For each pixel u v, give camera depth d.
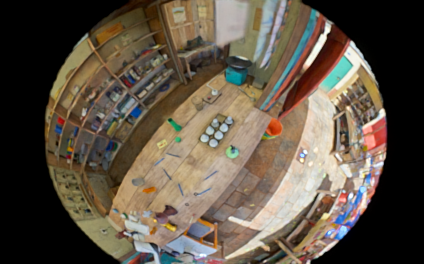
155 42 1.055
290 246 0.531
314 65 0.381
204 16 1.076
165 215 0.466
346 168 1.130
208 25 1.437
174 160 0.748
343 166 1.201
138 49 0.936
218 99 0.918
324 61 0.236
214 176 0.709
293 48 0.261
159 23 0.601
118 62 0.822
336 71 1.184
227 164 0.736
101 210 0.472
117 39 0.450
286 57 0.336
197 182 0.695
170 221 0.570
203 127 0.831
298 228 0.883
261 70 0.933
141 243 0.204
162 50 1.243
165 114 1.894
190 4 0.540
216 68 2.333
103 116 0.996
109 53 0.548
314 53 1.339
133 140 1.729
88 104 0.744
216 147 0.737
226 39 0.070
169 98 2.022
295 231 0.867
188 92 2.058
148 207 0.604
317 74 0.327
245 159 0.745
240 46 0.767
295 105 0.565
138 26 0.507
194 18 1.021
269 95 0.670
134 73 1.090
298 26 0.120
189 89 2.086
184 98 2.006
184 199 0.649
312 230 0.518
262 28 0.093
